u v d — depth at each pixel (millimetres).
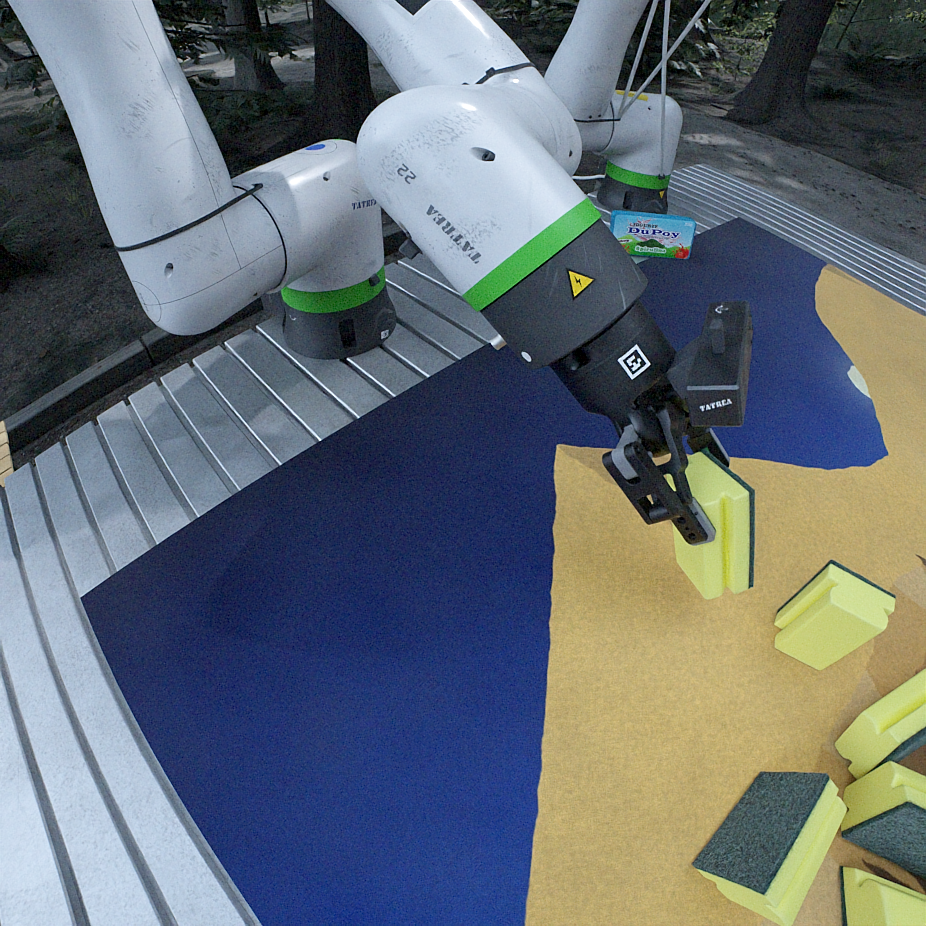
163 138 324
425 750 369
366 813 337
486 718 385
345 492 517
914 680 333
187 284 409
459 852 320
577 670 410
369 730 377
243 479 530
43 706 365
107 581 445
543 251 273
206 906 286
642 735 374
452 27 307
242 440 564
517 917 288
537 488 524
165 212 358
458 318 706
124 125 305
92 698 375
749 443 568
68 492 514
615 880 302
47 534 478
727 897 288
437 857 318
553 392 611
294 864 308
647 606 444
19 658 389
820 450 565
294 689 395
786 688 390
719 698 389
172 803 332
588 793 347
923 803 267
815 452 563
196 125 344
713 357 279
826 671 396
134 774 340
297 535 485
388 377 628
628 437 320
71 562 459
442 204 271
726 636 424
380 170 272
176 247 382
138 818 319
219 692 388
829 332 736
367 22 322
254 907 286
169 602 436
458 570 466
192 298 420
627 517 503
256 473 535
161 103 311
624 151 855
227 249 417
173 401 622
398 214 294
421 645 422
